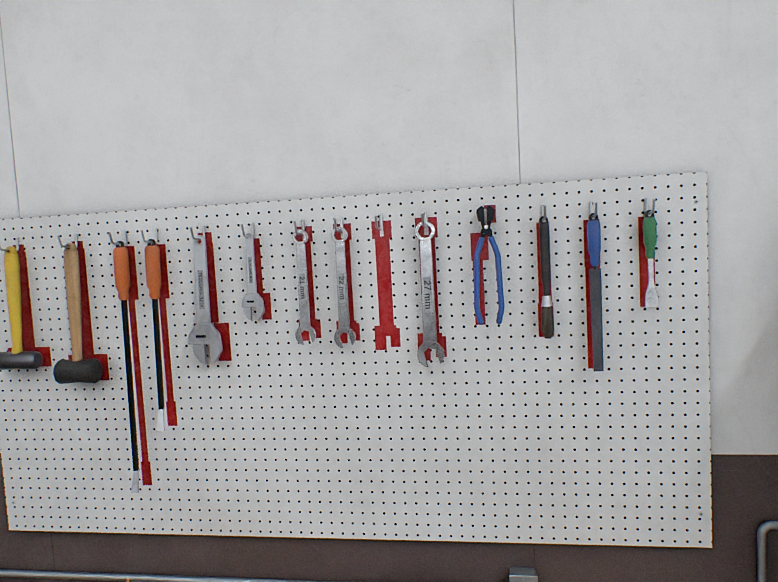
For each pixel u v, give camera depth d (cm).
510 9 136.7
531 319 140.0
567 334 139.0
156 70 150.9
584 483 141.3
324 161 146.2
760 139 130.9
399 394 146.4
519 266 139.4
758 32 129.3
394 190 144.2
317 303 147.7
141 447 158.3
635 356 137.1
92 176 155.9
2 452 165.0
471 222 140.3
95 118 154.5
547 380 140.6
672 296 134.8
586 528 142.1
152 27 150.1
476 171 140.8
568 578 145.4
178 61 149.8
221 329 152.1
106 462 160.3
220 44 147.8
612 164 136.1
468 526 146.4
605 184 135.0
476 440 144.4
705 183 131.8
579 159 137.1
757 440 136.2
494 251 136.3
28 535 167.9
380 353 146.3
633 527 140.3
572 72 135.8
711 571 140.1
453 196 140.5
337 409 149.1
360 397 148.0
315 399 149.8
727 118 131.6
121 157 154.3
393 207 142.8
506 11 136.9
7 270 155.1
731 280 134.2
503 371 142.0
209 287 151.6
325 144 145.8
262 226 148.2
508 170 139.7
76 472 161.9
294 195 148.1
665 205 133.5
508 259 139.7
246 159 149.2
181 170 152.1
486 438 144.0
